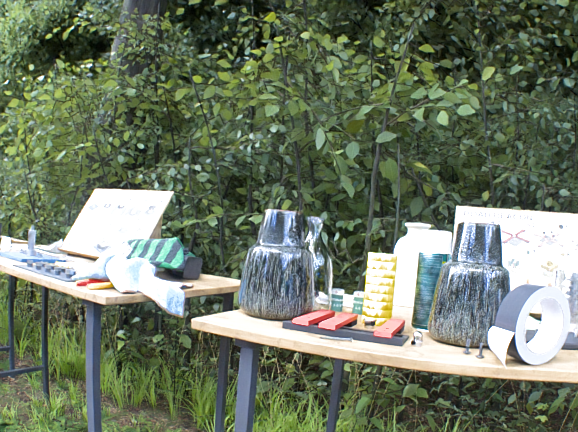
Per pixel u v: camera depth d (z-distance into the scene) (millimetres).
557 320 528
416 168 1782
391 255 804
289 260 769
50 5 6690
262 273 767
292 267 769
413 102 2156
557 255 974
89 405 853
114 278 870
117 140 2468
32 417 1483
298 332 686
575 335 636
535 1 1979
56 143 2937
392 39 5159
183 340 2088
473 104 1865
